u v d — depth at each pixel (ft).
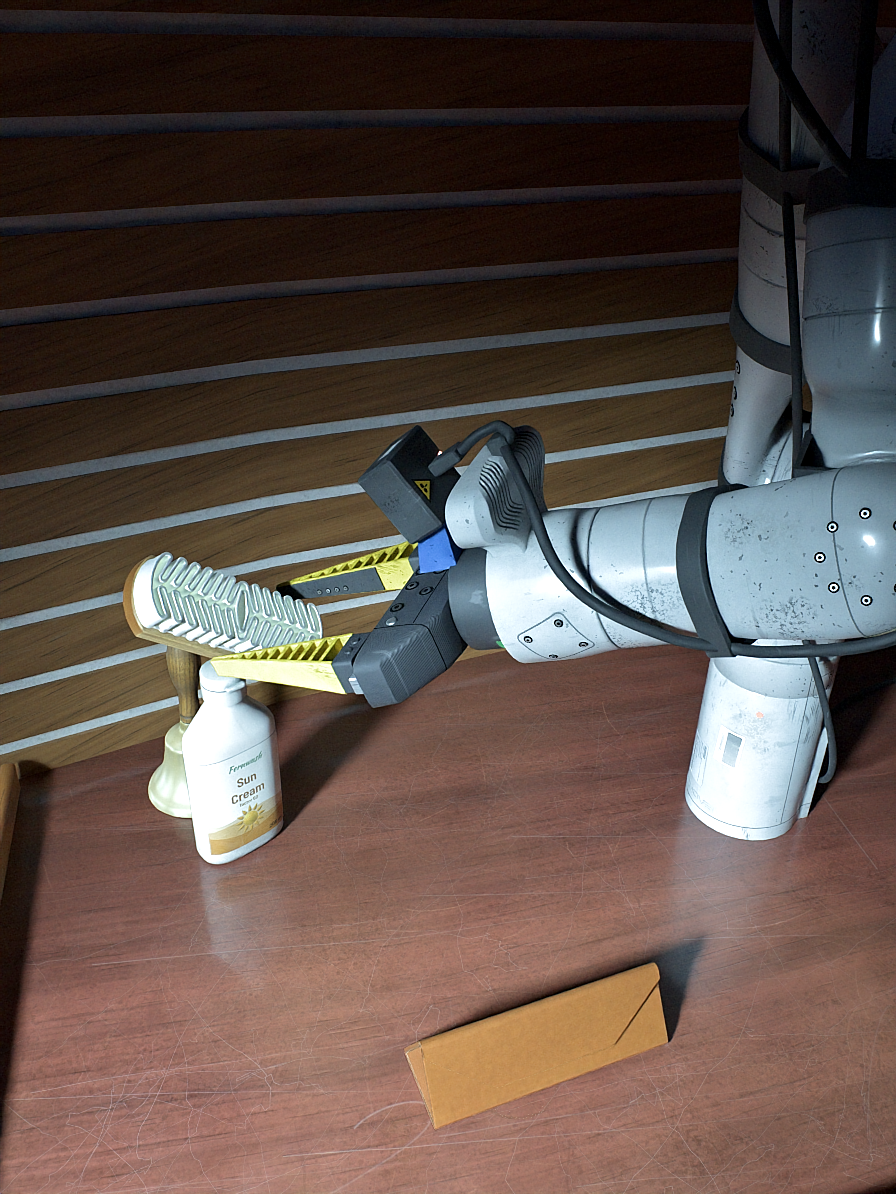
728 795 2.571
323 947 2.292
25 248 2.153
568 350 2.884
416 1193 1.826
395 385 2.719
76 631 2.632
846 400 1.358
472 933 2.337
